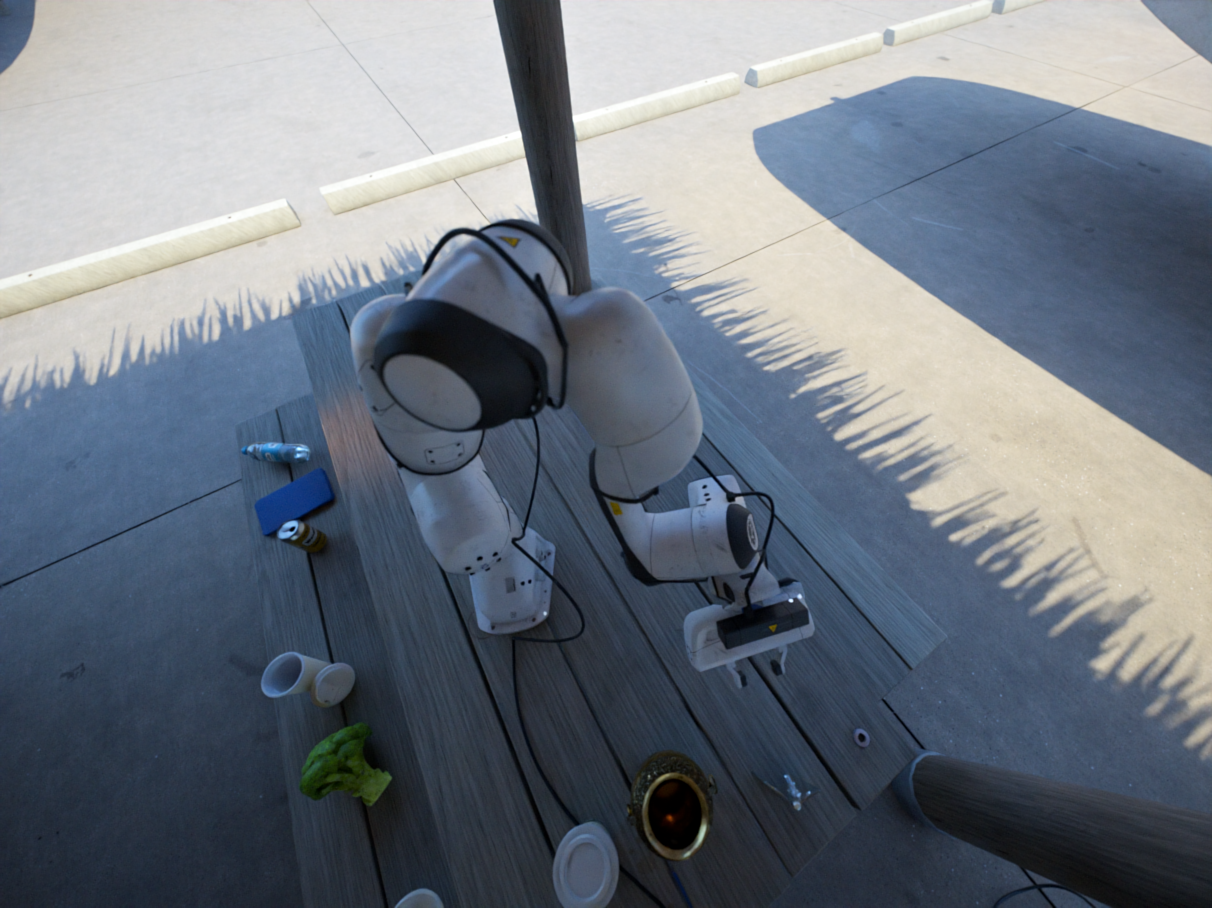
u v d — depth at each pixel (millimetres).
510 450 1008
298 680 900
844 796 656
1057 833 761
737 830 636
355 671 1026
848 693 728
